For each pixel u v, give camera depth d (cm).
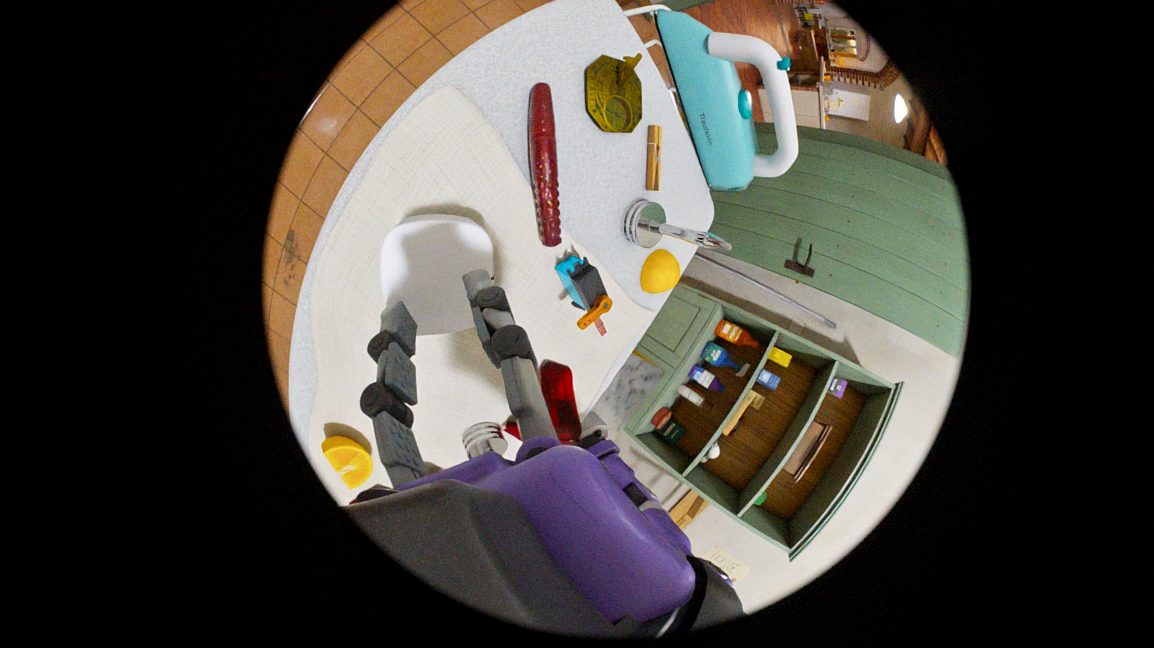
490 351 7.2
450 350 15.8
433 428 15.8
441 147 10.8
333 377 8.4
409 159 9.5
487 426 19.8
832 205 87.3
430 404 15.3
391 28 24.6
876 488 39.3
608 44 14.4
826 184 91.0
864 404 67.6
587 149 18.0
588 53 13.9
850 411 71.9
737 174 29.3
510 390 5.6
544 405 5.9
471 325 12.2
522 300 19.1
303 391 6.1
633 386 54.7
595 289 18.8
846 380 76.8
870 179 72.5
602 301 18.6
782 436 88.3
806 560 37.8
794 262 95.7
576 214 19.9
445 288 10.5
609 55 15.0
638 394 58.6
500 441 19.5
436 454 16.5
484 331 7.2
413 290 9.2
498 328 7.4
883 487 36.5
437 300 10.3
